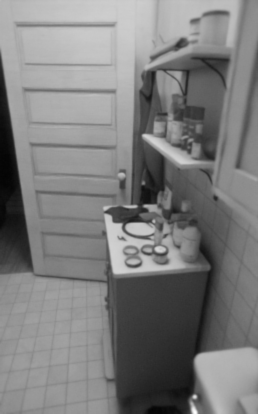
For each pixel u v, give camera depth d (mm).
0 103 6353
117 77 1568
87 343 1647
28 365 1507
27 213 2005
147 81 1511
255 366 697
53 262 2161
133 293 1019
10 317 1824
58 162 1824
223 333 983
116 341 1109
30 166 1852
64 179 1863
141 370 1208
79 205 1937
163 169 1695
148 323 1096
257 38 411
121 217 1376
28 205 1977
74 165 1820
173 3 1374
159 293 1040
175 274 1014
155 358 1190
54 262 2160
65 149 1783
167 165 1605
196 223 976
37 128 1741
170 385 1286
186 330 1149
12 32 1535
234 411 598
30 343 1639
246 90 444
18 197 3869
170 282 1026
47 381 1426
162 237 1095
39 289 2090
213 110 990
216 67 953
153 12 1672
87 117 1684
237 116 474
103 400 1344
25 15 1495
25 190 1930
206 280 1052
